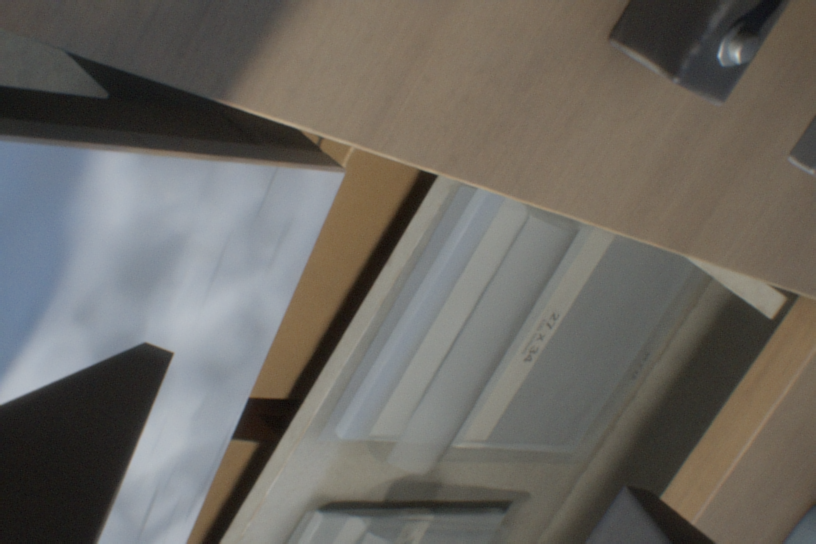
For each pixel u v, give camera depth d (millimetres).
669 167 618
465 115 511
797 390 854
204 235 515
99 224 481
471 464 1385
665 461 1487
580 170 577
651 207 628
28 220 461
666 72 516
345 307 1367
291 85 449
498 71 509
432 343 1202
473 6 481
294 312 1323
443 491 1381
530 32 508
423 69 483
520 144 542
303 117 460
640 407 1516
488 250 1176
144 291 512
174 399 556
